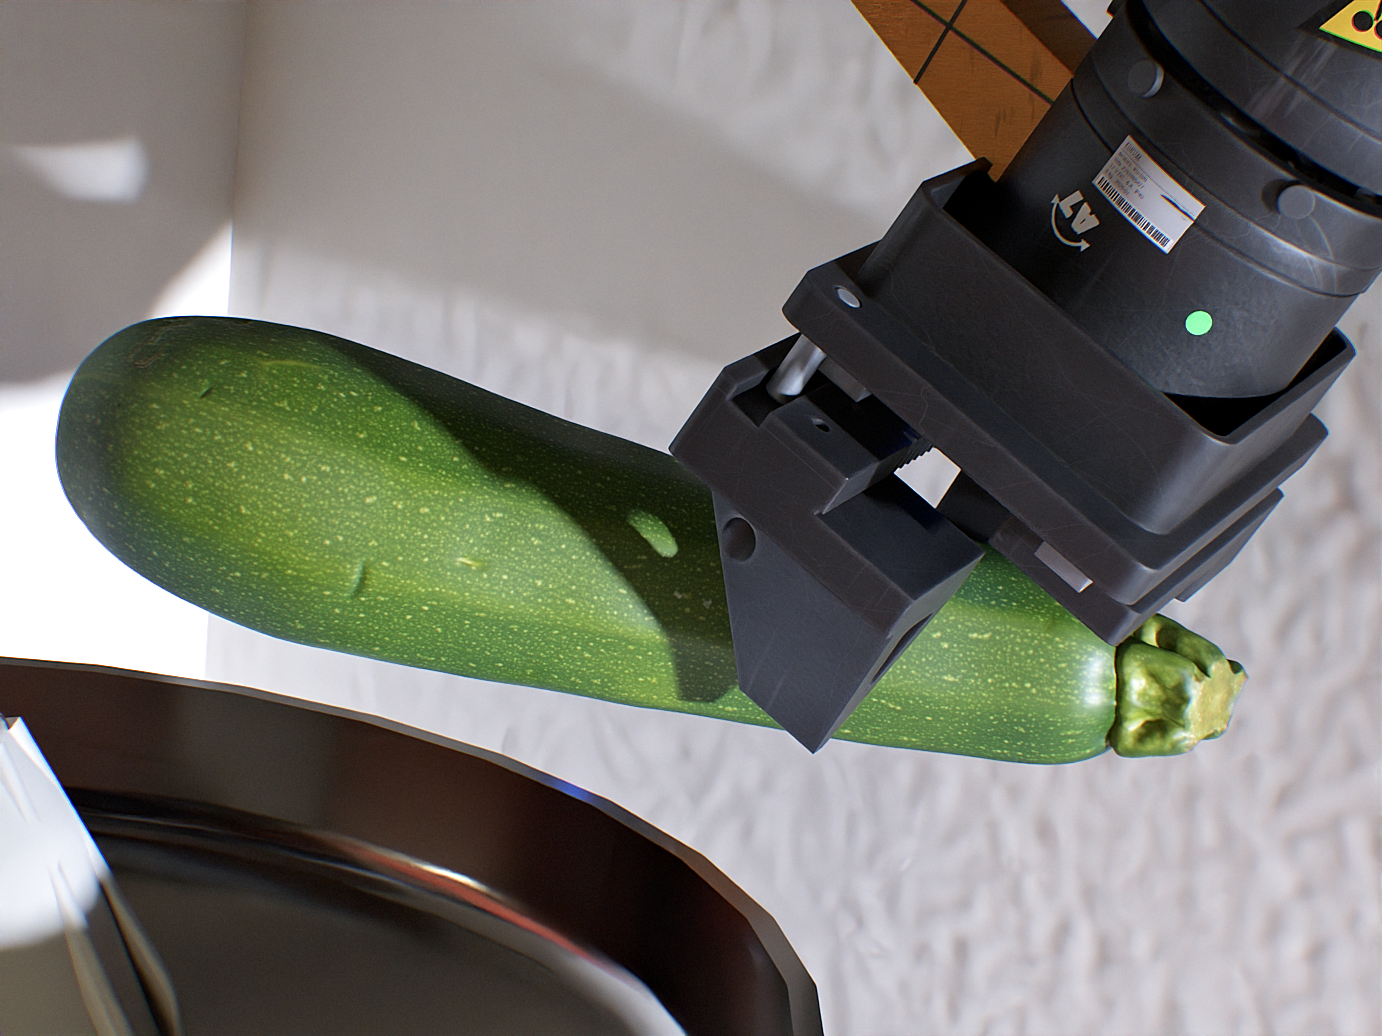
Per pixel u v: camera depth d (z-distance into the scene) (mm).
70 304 762
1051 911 688
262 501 580
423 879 419
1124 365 541
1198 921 668
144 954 353
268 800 429
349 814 425
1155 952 675
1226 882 663
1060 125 561
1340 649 642
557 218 738
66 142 750
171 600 807
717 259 714
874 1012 718
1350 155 538
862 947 717
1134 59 550
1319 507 640
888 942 713
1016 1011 696
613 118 725
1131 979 679
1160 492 542
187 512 582
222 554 584
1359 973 649
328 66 770
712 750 733
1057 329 543
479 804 416
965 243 546
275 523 581
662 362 726
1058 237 556
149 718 432
